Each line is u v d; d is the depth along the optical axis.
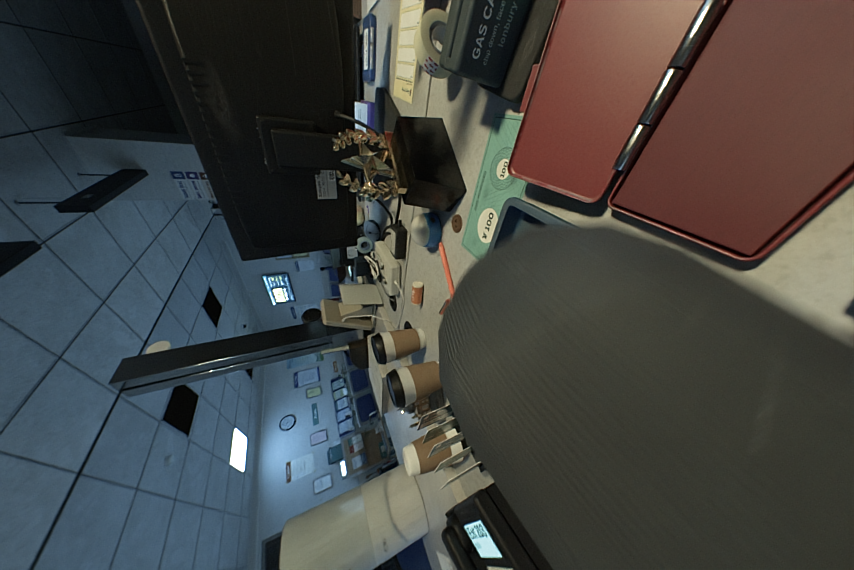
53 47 1.711
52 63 1.690
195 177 2.237
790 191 0.083
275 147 0.366
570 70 0.135
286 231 0.499
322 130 0.406
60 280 1.554
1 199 1.291
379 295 0.799
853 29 0.067
